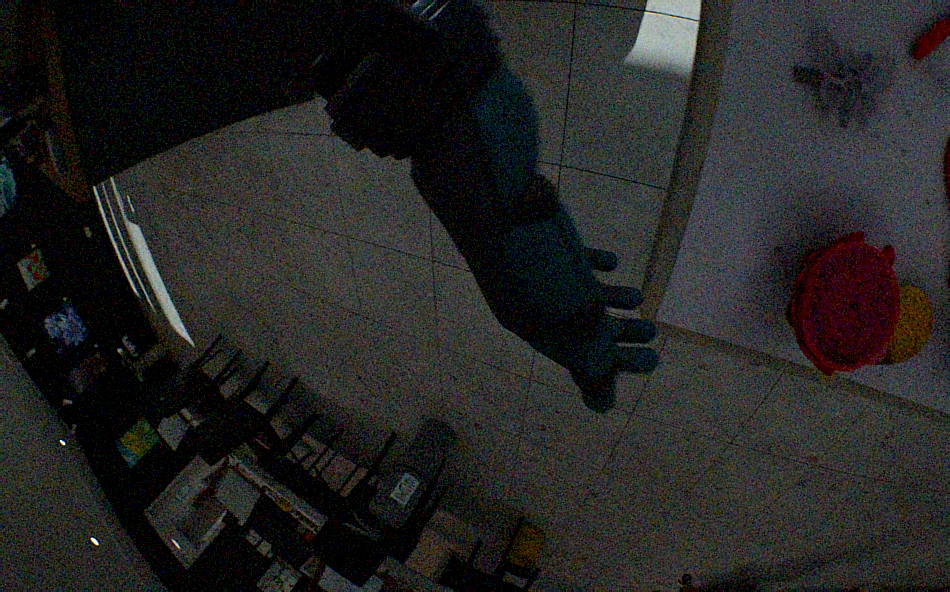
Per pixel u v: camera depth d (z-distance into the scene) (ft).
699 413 4.147
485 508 8.318
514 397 5.477
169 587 9.362
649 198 3.165
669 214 0.910
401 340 5.941
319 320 6.829
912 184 0.512
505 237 0.402
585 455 5.532
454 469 7.748
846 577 4.440
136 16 0.181
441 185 0.365
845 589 4.655
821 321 0.621
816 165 0.654
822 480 3.711
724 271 0.907
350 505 6.628
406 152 0.364
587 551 7.567
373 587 6.386
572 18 2.599
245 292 7.869
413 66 0.275
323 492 14.490
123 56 1.874
